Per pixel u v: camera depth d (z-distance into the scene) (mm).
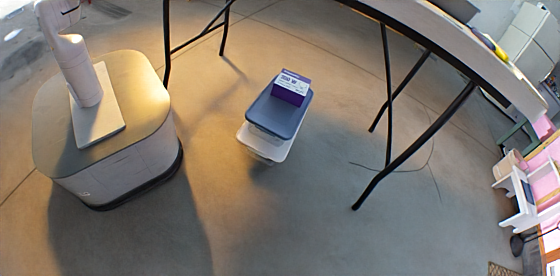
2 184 434
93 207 533
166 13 658
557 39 893
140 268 471
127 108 532
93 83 470
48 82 518
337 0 359
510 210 786
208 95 1032
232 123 944
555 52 976
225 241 600
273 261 578
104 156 421
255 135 775
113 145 447
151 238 548
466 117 1472
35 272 310
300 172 835
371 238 667
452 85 1878
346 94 1259
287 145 774
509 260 520
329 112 1116
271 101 769
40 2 257
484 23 1908
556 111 1232
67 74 393
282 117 726
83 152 410
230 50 1341
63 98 495
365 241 658
